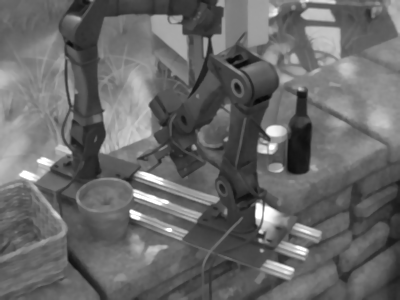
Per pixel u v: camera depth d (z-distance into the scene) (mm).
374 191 2141
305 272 2084
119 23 4394
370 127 2072
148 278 1636
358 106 2169
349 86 2271
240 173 1557
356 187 2074
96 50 1691
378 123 2088
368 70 2356
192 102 1600
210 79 1515
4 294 1517
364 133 2050
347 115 2130
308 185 1859
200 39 3516
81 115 1754
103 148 3272
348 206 2040
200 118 1611
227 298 1879
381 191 2154
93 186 1711
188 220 1746
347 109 2156
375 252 2295
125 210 1638
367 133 2075
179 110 1659
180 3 1775
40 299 1545
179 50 3610
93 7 1631
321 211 1982
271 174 1898
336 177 1905
